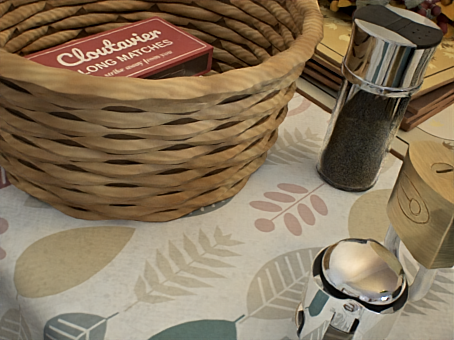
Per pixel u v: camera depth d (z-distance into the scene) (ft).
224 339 0.931
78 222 1.081
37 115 0.922
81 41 1.265
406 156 0.951
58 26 1.352
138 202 1.058
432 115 1.542
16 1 1.229
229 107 0.961
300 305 0.945
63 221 1.077
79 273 0.993
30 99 0.901
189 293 0.993
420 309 1.047
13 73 0.853
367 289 0.799
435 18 1.667
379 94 1.098
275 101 1.055
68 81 0.844
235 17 1.405
